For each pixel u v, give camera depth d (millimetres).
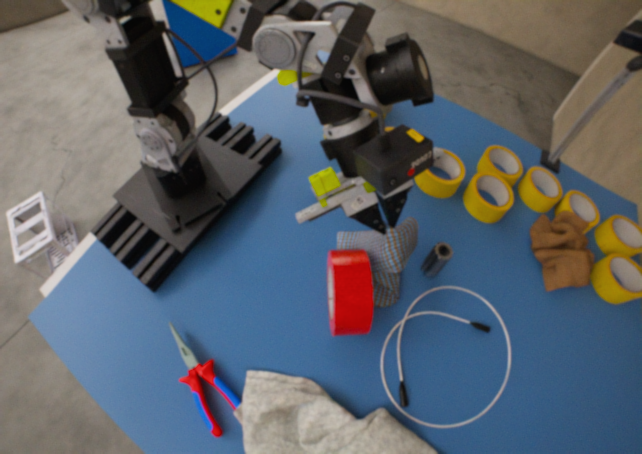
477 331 505
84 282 527
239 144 669
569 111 1782
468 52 2547
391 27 2697
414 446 394
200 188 573
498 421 425
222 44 2192
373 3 3033
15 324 1209
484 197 652
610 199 672
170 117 434
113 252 519
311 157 691
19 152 1806
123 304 511
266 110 771
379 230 426
